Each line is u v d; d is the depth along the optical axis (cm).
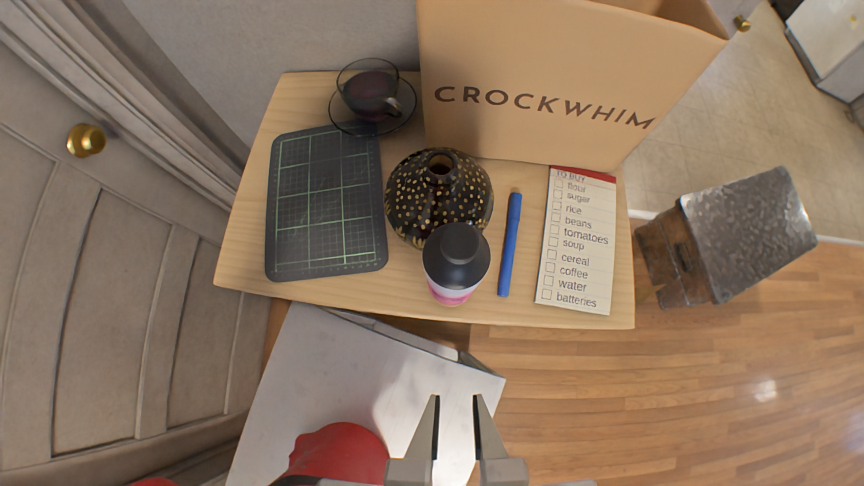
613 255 40.6
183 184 71.6
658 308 119.5
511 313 39.3
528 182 45.1
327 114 49.9
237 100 63.6
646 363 112.3
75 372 39.7
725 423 99.8
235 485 42.2
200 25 42.9
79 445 36.6
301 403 47.8
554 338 117.8
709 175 139.9
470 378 49.0
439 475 43.7
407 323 121.4
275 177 46.0
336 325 52.2
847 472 75.7
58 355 36.4
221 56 50.5
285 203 44.5
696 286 96.9
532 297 39.9
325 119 49.6
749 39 183.4
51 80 31.2
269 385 48.7
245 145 82.6
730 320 115.3
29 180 31.5
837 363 100.1
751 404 101.0
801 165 142.4
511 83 31.3
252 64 53.0
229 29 44.5
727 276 88.6
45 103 31.8
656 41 22.6
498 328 119.9
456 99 34.8
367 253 41.9
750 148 146.0
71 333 40.0
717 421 100.6
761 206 96.7
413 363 50.0
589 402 108.8
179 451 65.0
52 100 33.0
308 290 40.7
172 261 69.4
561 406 109.0
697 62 23.0
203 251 82.9
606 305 38.5
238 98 62.9
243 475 43.0
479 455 11.1
